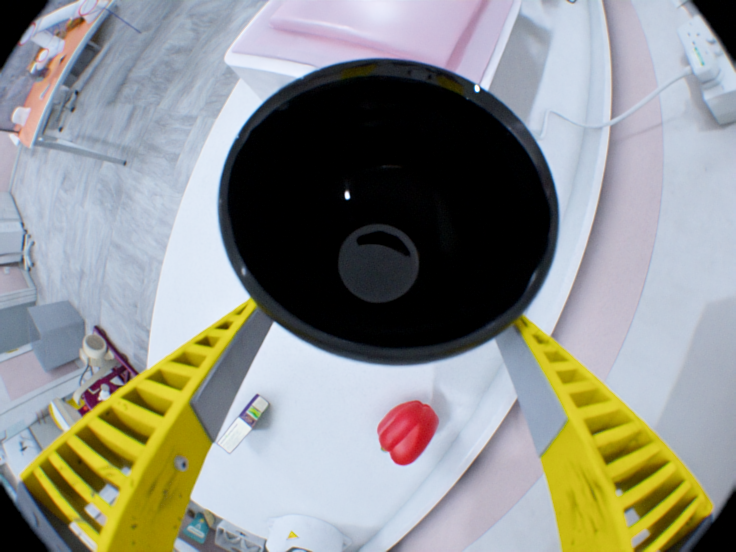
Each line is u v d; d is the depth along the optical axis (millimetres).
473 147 95
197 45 1191
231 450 350
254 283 59
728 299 76
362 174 137
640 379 163
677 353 128
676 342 133
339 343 57
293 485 431
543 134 345
